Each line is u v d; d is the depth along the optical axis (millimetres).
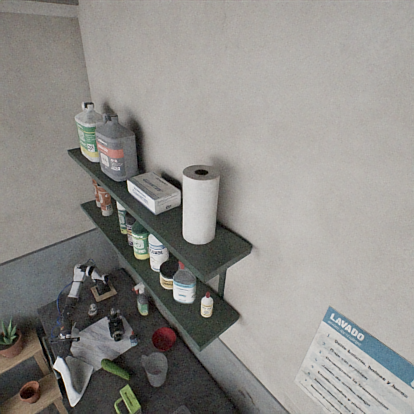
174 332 1631
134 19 986
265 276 884
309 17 532
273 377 1036
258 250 870
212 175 773
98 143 1181
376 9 448
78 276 1564
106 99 1401
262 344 1022
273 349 978
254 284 942
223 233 918
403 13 424
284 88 622
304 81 581
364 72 491
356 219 590
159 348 1590
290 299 828
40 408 1766
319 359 810
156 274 1220
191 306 1083
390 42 448
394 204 522
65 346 1415
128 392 1338
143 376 1473
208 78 796
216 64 755
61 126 1514
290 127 642
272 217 779
